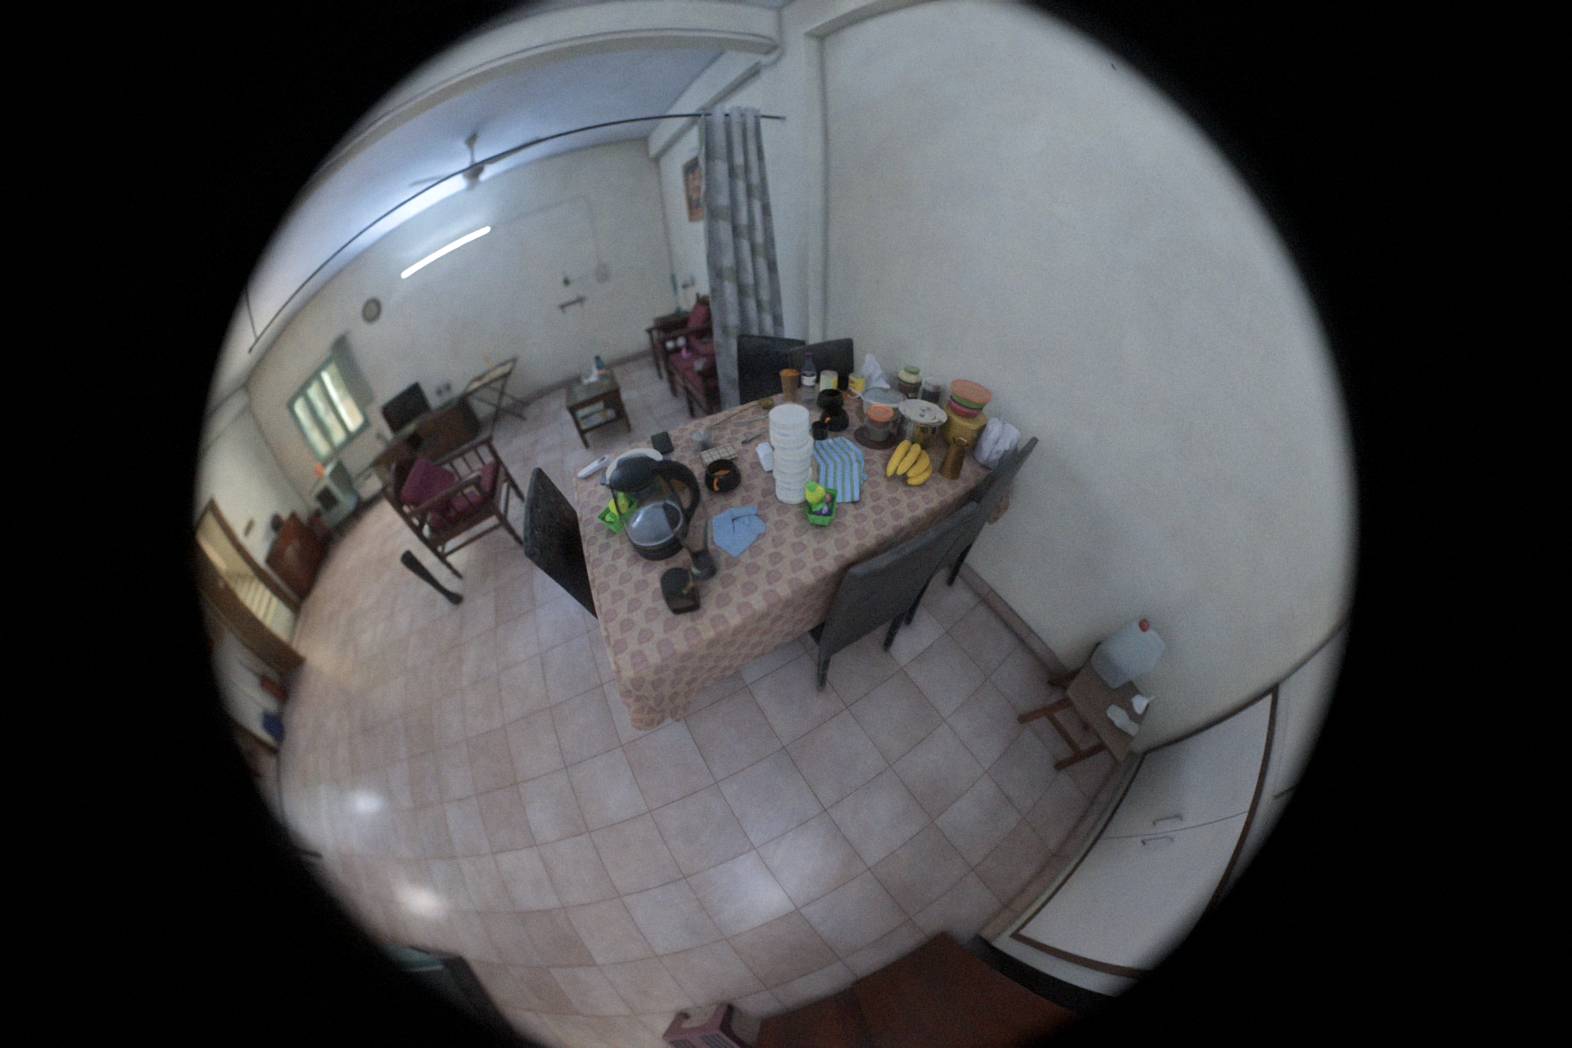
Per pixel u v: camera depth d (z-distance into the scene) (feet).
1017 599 4.380
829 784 3.419
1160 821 1.011
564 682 4.307
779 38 1.479
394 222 3.054
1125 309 1.624
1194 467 1.549
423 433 9.206
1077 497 3.009
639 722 2.725
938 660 4.431
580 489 3.555
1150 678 2.340
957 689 4.098
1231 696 1.073
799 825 3.076
